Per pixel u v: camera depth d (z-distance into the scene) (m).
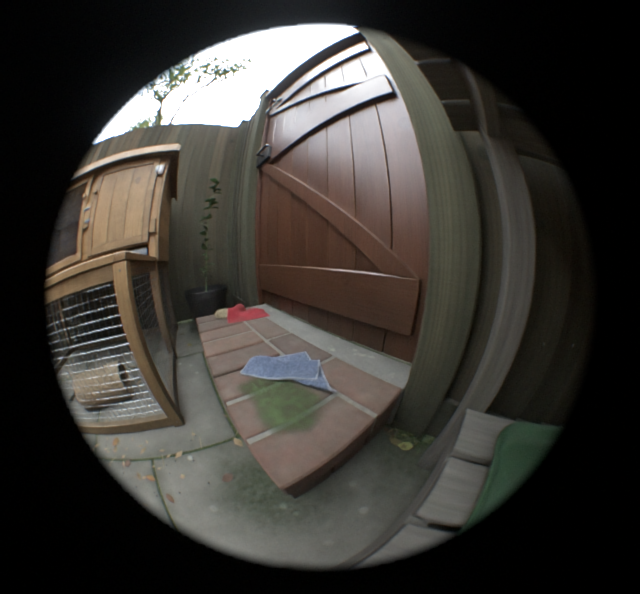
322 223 0.559
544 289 0.114
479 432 0.112
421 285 0.362
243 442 0.316
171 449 0.205
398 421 0.357
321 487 0.211
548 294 0.106
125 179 0.260
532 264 0.091
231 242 1.250
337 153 0.445
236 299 1.276
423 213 0.321
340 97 0.326
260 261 0.965
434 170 0.213
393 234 0.390
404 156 0.304
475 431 0.117
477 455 0.081
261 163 0.763
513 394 0.154
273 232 0.808
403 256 0.383
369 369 0.427
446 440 0.185
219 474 0.198
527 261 0.096
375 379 0.384
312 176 0.549
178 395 0.417
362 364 0.451
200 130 0.730
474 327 0.243
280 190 0.714
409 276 0.361
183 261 1.031
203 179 0.953
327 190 0.515
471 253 0.209
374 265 0.448
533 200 0.093
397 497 0.156
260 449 0.196
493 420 0.117
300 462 0.179
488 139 0.075
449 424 0.197
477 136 0.125
